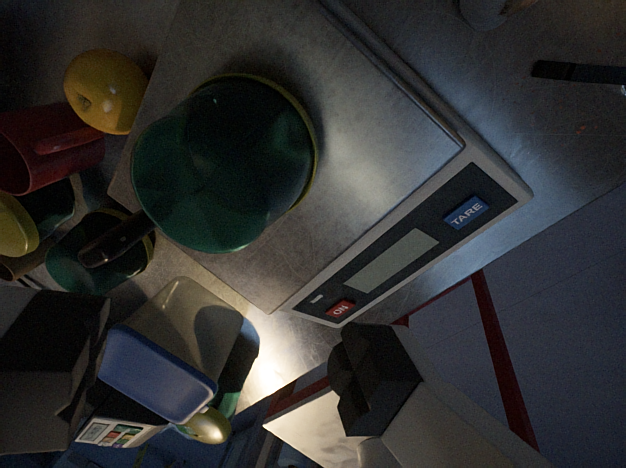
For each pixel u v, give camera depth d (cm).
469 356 162.1
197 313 52.8
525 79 25.9
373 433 6.7
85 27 33.0
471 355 161.5
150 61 33.1
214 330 54.0
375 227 28.9
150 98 25.8
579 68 23.3
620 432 162.2
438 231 29.6
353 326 7.0
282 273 31.8
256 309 48.6
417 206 27.2
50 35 34.5
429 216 28.1
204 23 21.9
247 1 20.6
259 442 198.8
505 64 25.7
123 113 30.4
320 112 23.0
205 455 314.9
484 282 107.1
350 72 21.2
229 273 33.7
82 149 37.0
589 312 132.9
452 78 27.1
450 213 27.6
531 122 27.3
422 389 6.0
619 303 127.6
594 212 112.9
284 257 30.7
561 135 27.2
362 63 20.7
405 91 21.0
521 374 159.5
